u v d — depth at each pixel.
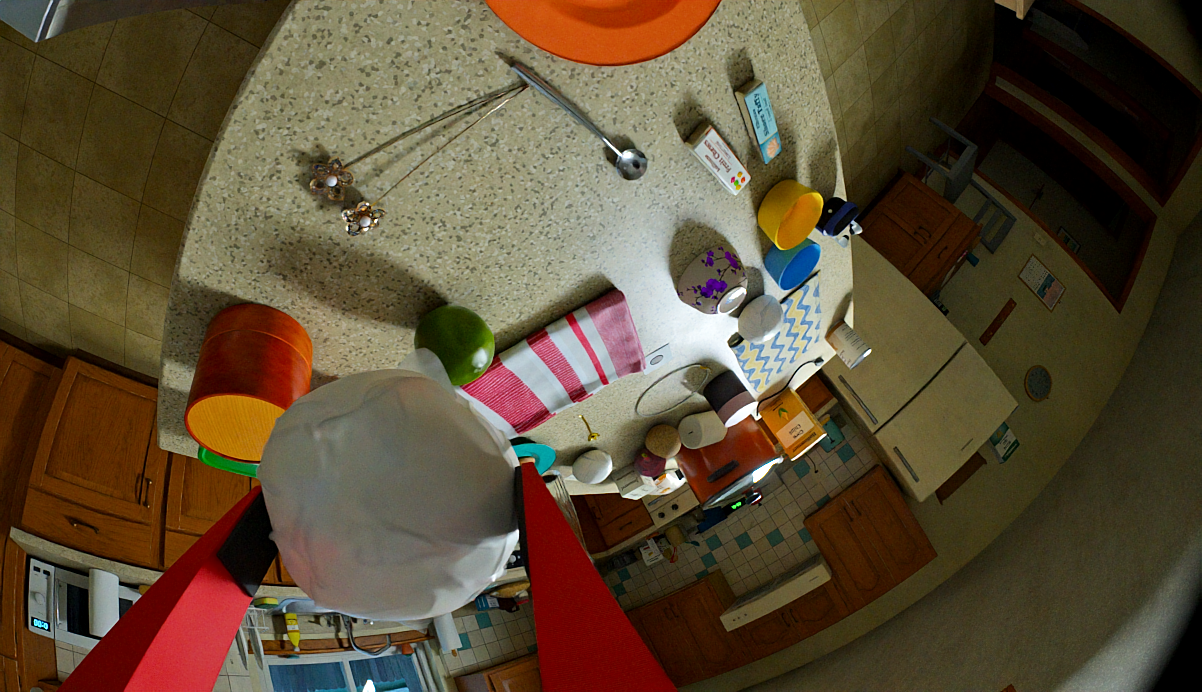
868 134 1.725
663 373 0.624
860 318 1.803
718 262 0.433
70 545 0.410
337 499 0.071
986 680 0.388
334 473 0.073
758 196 0.408
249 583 0.070
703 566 2.514
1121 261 1.091
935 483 1.256
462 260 0.328
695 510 2.258
